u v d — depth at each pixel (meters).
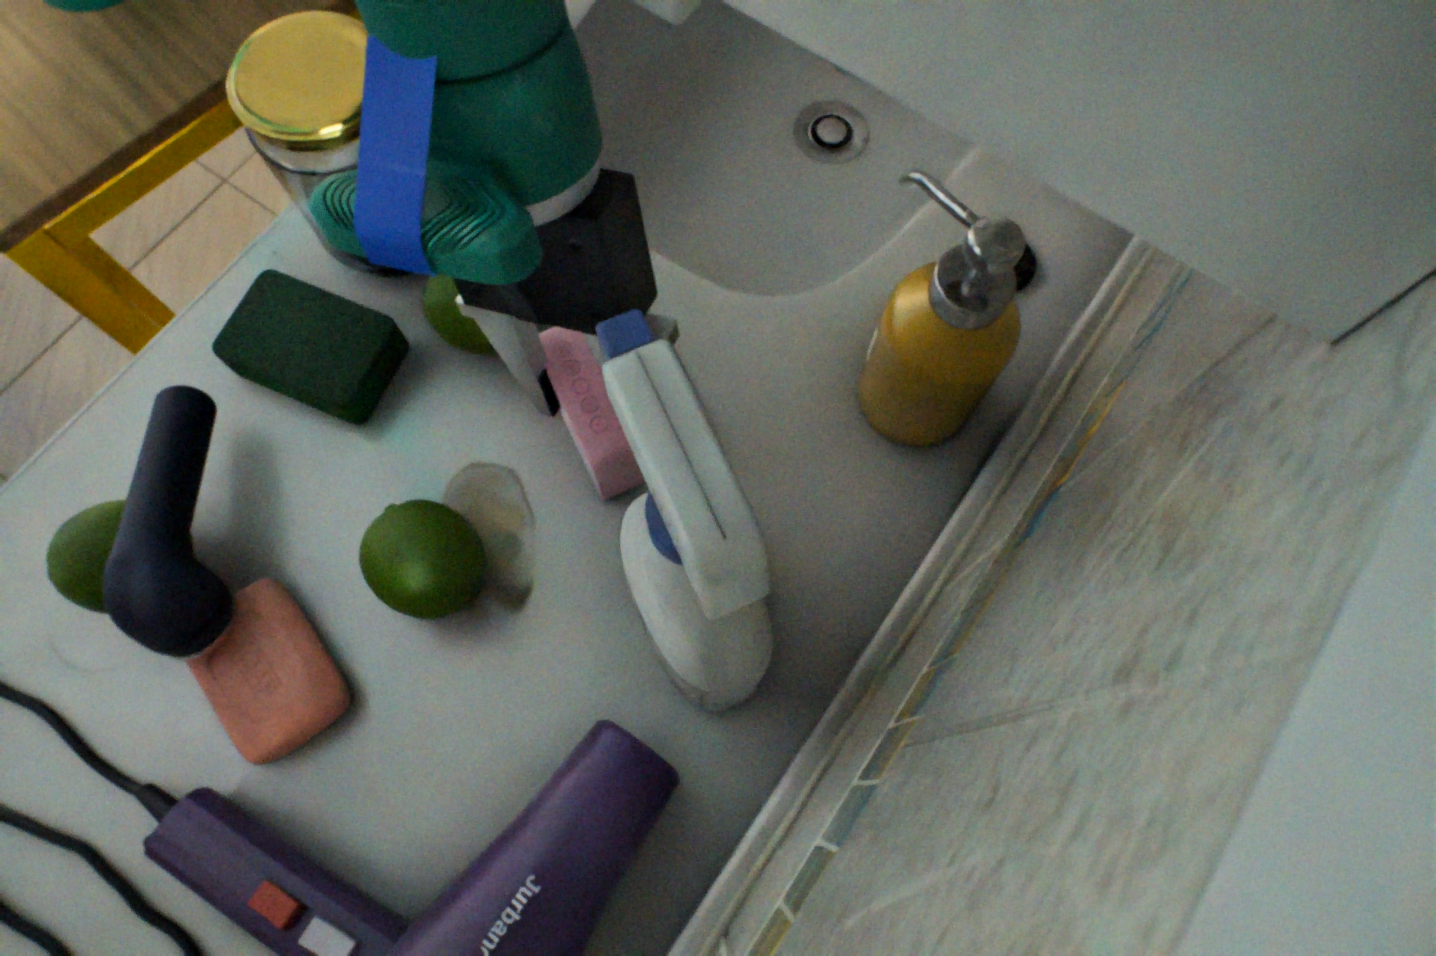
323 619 0.524
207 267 1.554
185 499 0.477
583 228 0.365
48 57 0.646
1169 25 0.125
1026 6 0.136
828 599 0.535
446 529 0.486
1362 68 0.115
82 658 0.514
